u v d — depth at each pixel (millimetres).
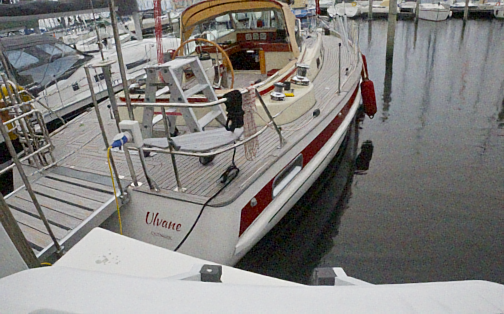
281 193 2662
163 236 2161
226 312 93
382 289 108
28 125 2425
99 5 7226
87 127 3556
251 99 2000
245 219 2213
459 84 7566
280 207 2605
